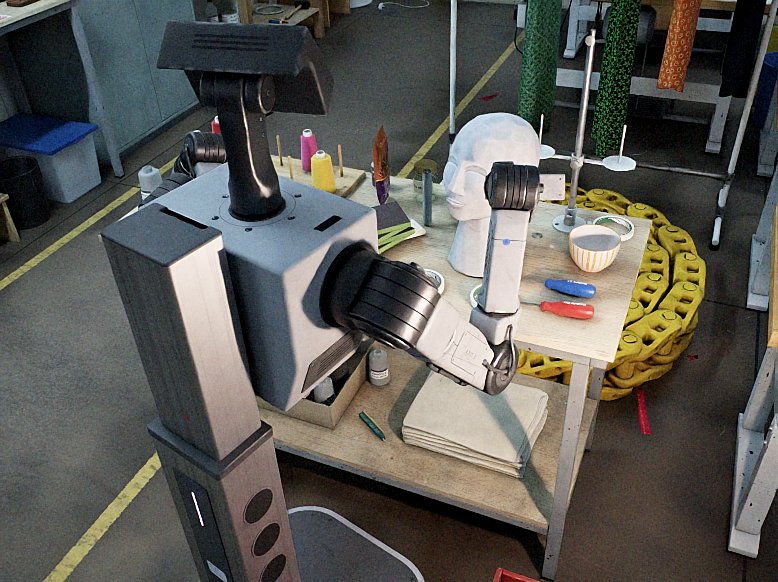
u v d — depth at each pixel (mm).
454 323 1041
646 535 1992
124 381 2557
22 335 2782
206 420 1016
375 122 4218
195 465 1079
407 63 4969
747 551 1909
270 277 930
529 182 1111
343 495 2135
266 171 1006
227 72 918
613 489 2117
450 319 1029
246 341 1048
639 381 2386
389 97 4506
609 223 1764
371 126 4176
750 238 3124
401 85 4656
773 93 3695
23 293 3000
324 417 2027
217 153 1518
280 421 2078
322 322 1016
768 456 1762
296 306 956
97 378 2575
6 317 2875
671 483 2126
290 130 4174
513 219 1141
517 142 1462
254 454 1105
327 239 970
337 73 4867
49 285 3038
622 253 1661
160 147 4058
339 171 1991
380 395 2146
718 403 2370
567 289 1532
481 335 1157
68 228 3399
